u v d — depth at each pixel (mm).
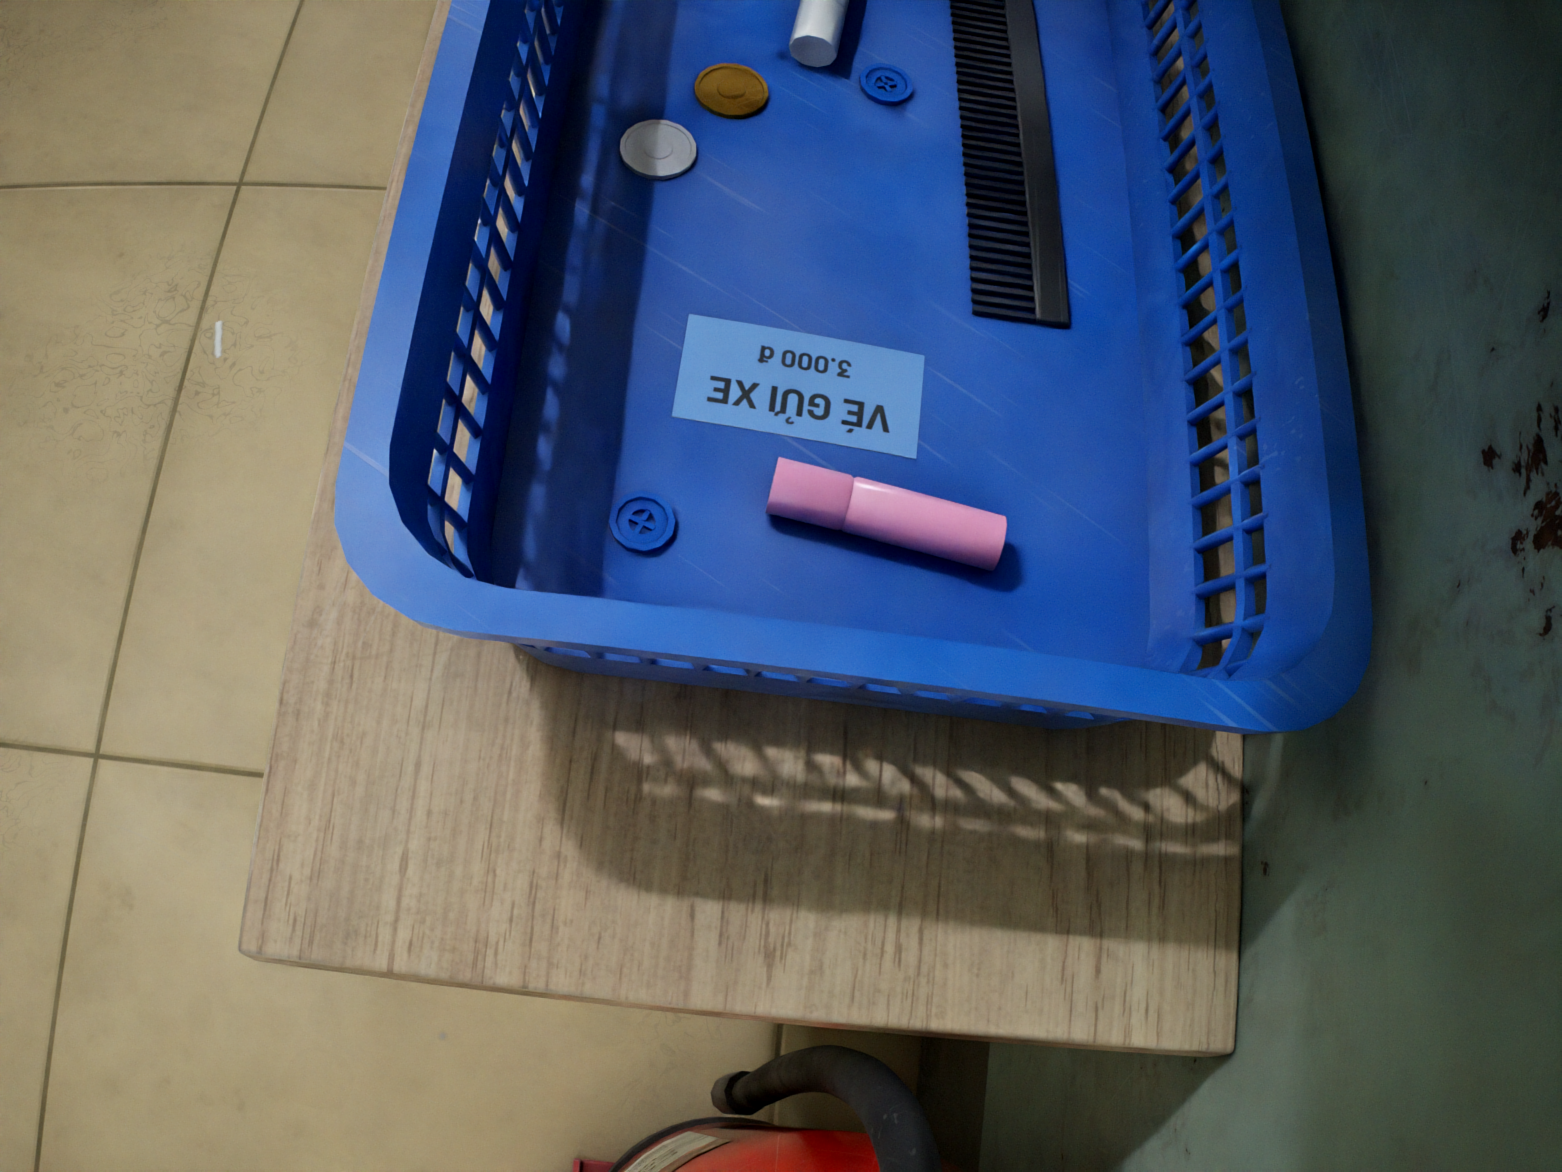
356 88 884
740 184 410
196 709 783
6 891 756
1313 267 315
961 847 370
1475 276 257
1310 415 309
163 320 839
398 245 305
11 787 769
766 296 401
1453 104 259
